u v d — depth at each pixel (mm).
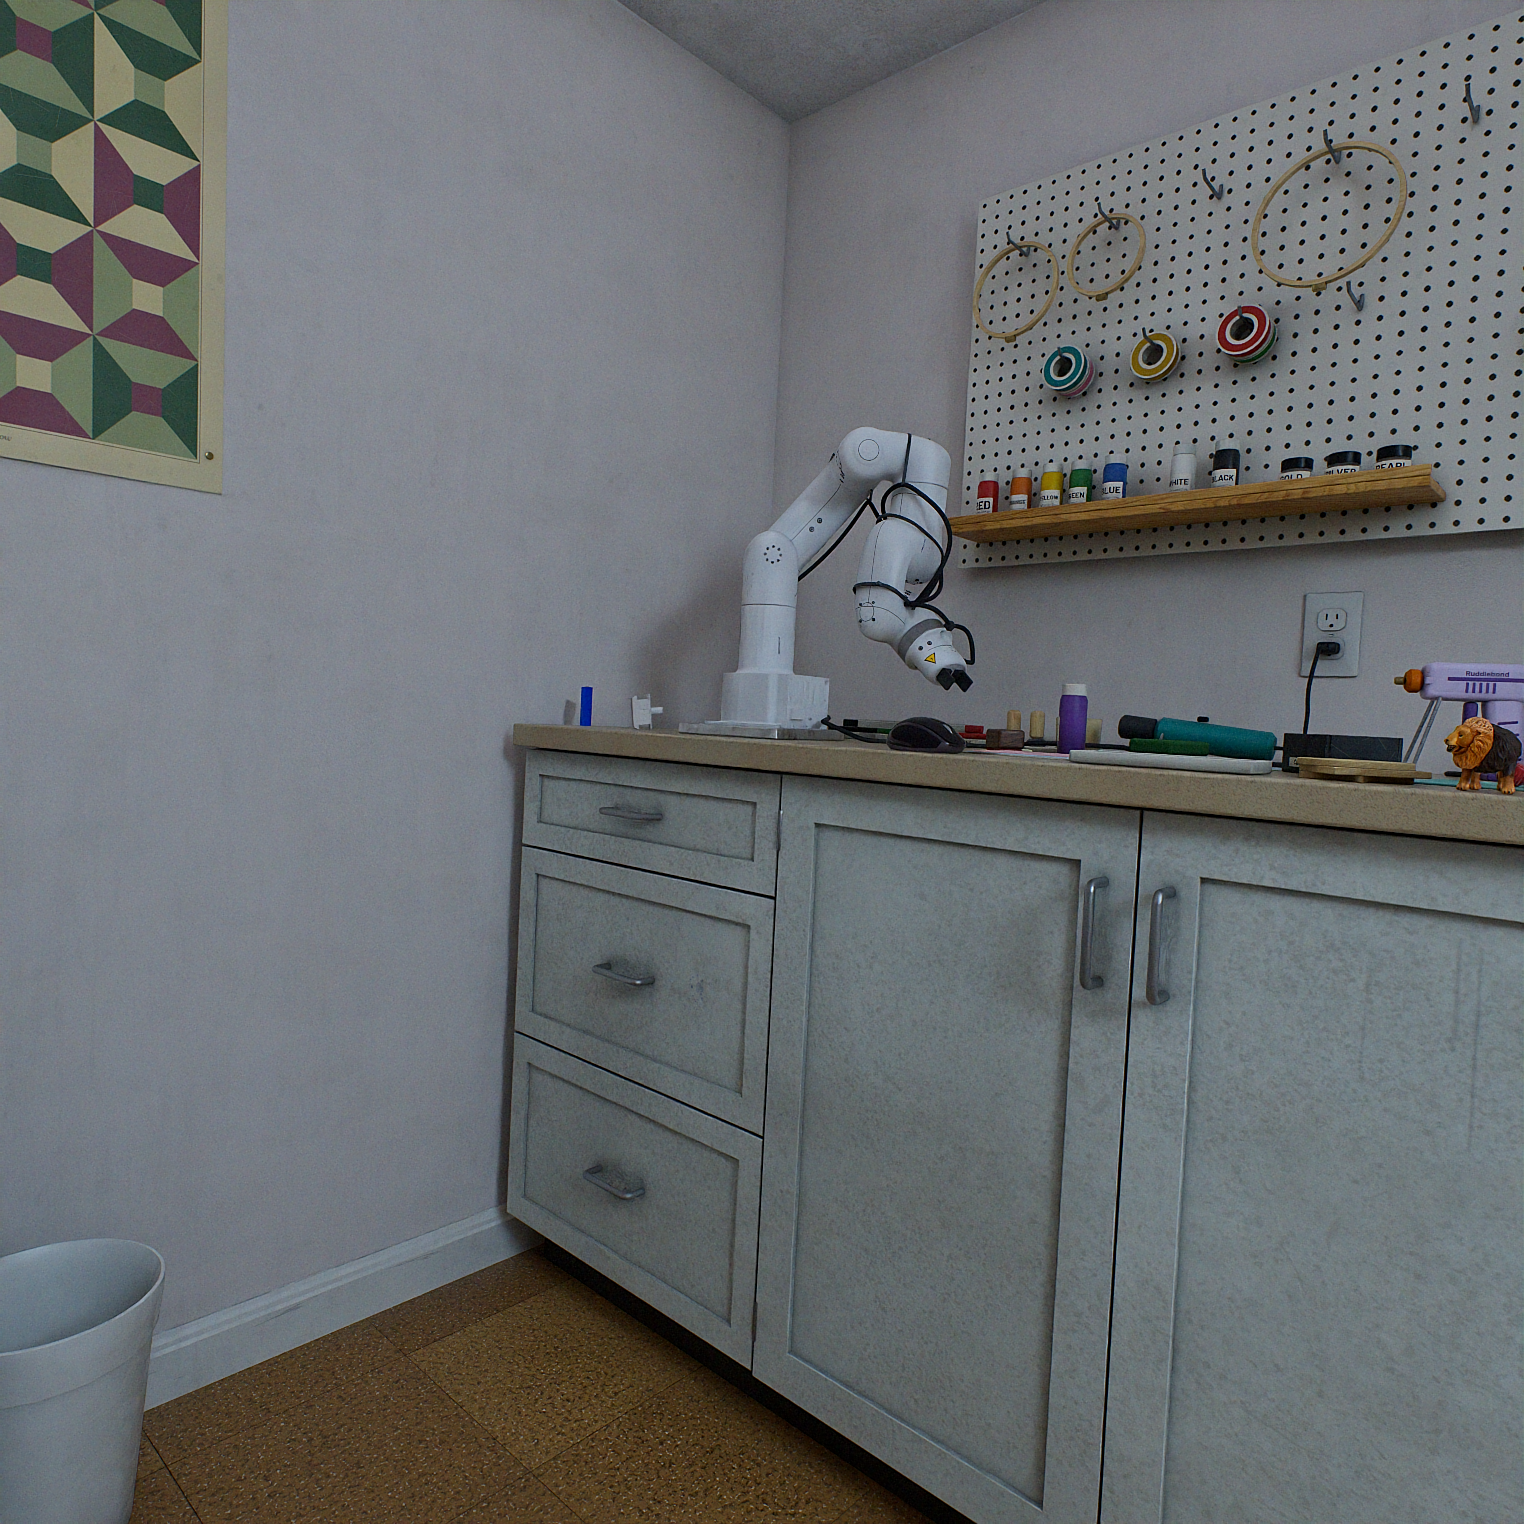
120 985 1273
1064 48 1663
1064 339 1619
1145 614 1565
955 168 1800
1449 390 1271
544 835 1592
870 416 1923
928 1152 1114
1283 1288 872
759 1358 1273
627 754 1418
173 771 1302
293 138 1363
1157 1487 937
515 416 1636
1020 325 1671
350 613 1458
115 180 1215
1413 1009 809
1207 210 1471
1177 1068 926
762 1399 1379
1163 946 935
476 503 1594
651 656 1878
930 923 1114
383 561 1489
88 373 1206
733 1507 1200
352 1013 1497
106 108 1204
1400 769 856
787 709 1394
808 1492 1229
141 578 1262
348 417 1439
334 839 1461
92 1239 1211
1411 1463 809
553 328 1679
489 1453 1267
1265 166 1419
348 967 1488
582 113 1695
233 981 1371
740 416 2010
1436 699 1109
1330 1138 848
